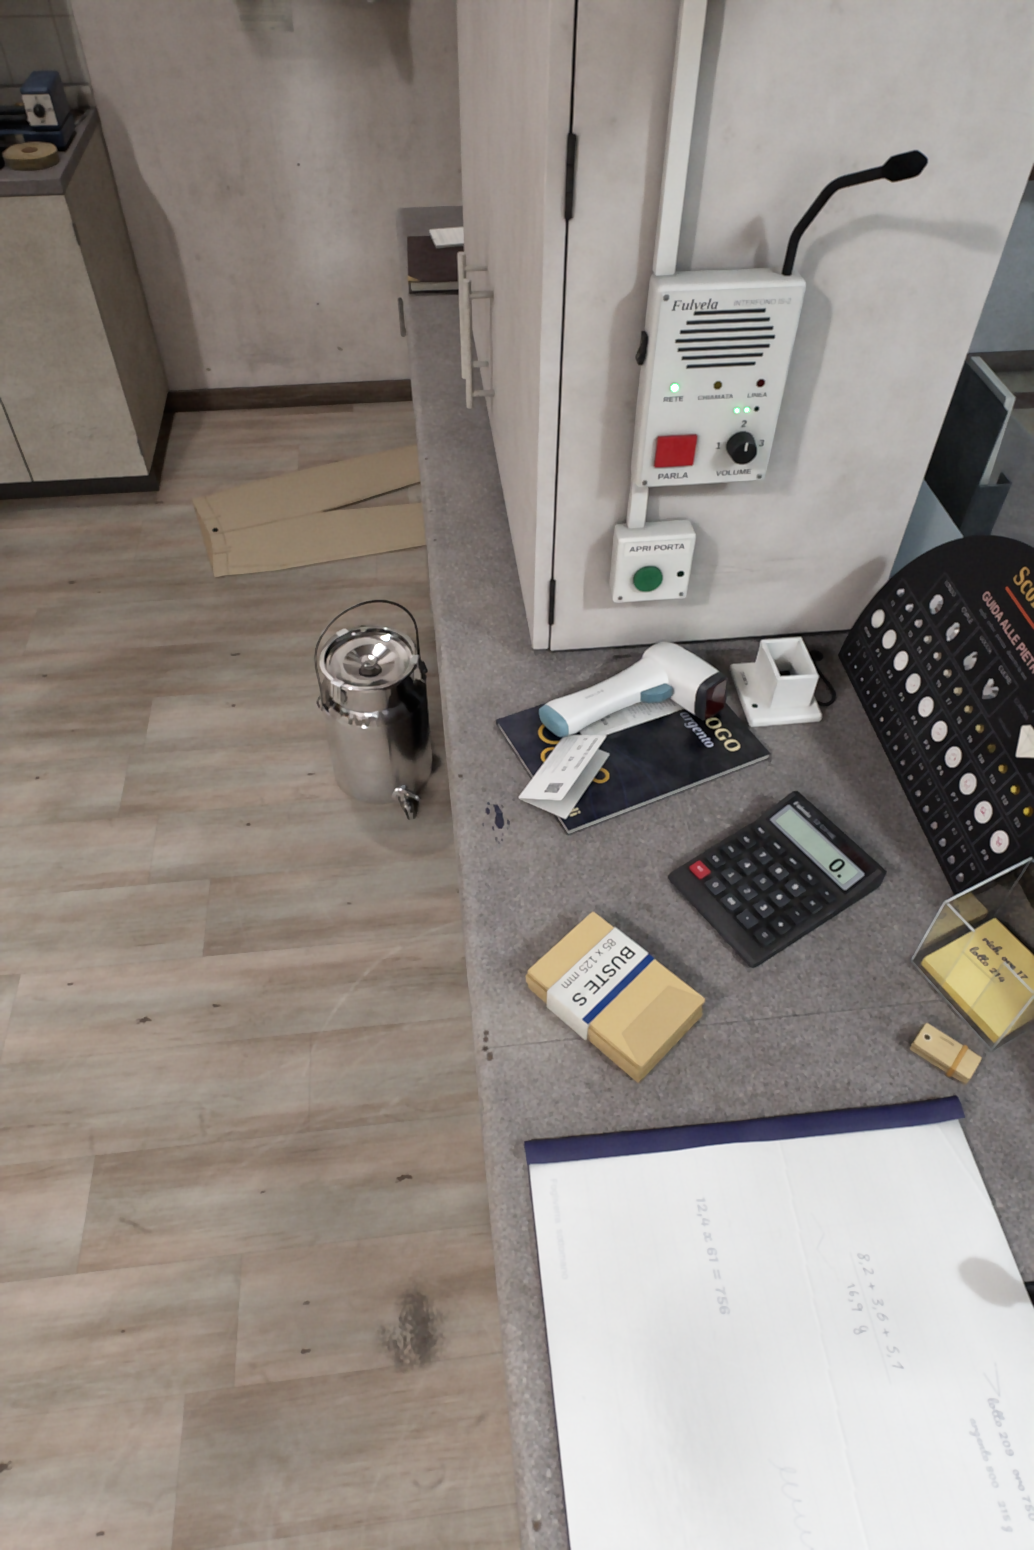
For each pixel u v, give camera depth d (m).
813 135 0.767
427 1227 1.690
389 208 3.047
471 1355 1.565
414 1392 1.531
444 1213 1.705
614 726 1.063
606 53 0.712
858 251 0.836
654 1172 0.758
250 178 2.944
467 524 1.316
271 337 3.292
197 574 2.847
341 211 3.038
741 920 0.896
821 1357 0.678
